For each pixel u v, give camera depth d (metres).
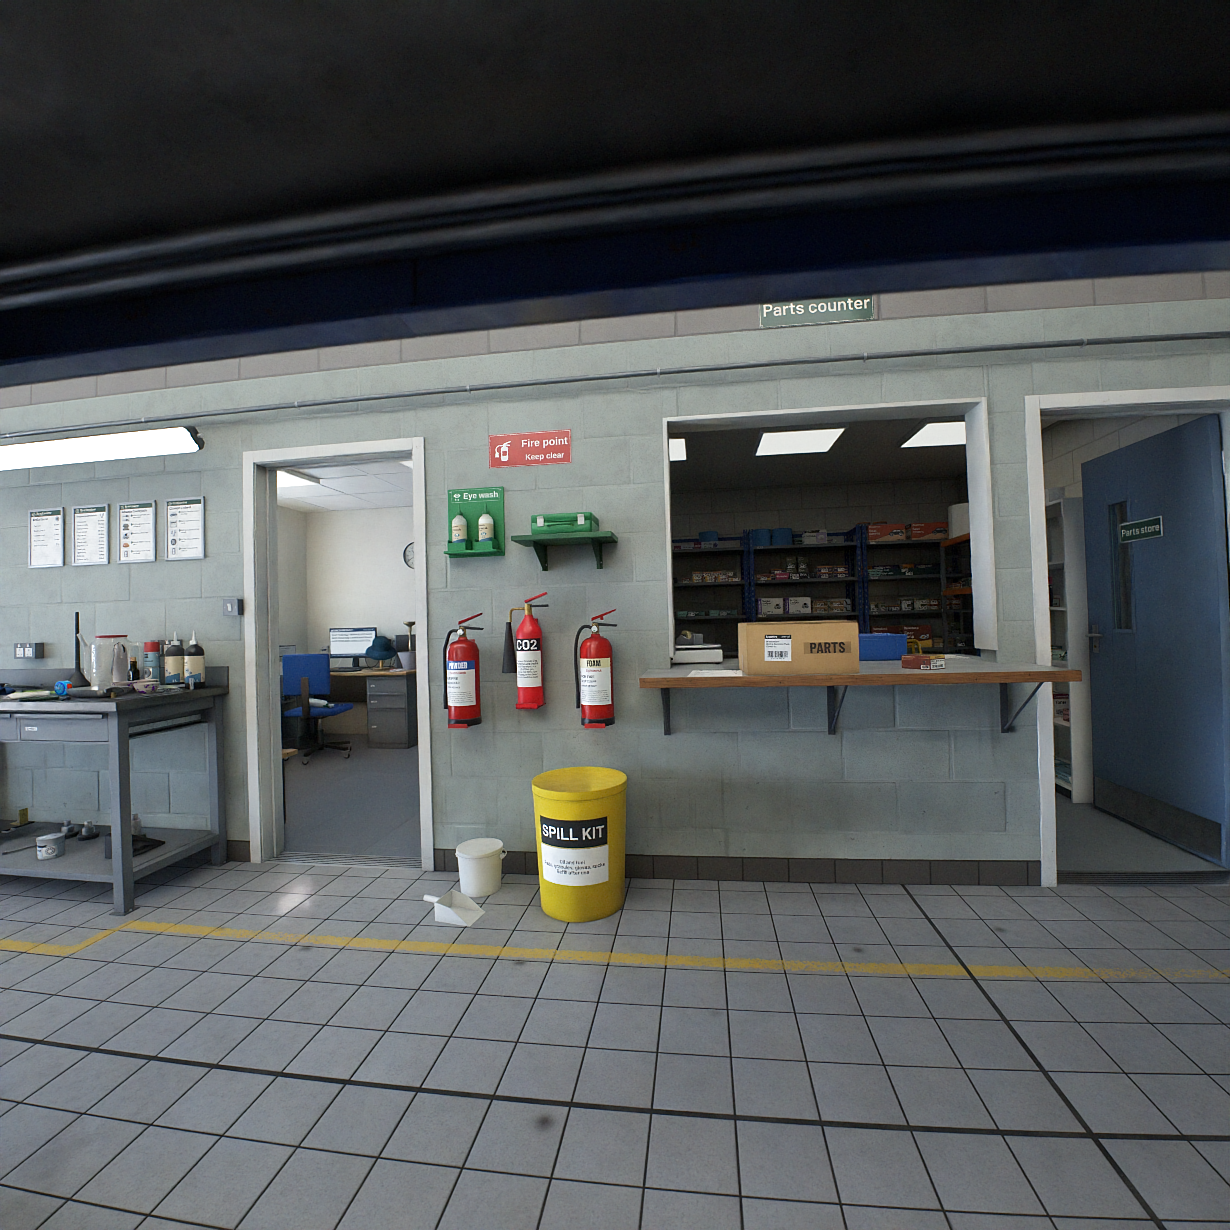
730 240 0.463
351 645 6.148
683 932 2.163
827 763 2.537
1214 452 2.480
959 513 4.821
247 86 0.328
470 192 0.356
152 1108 1.369
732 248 0.463
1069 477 3.901
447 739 2.769
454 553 2.691
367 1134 1.303
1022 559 2.441
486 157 0.391
